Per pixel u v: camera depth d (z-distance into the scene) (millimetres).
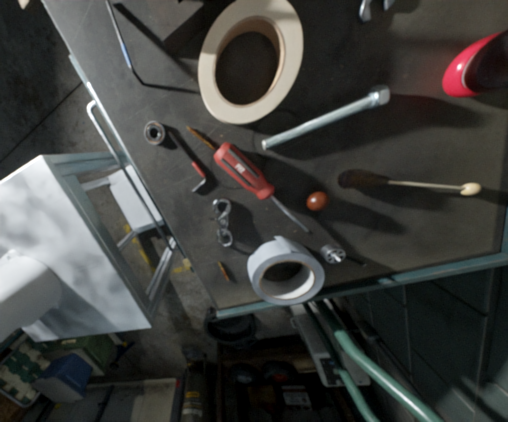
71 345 1499
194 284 1666
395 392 301
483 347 427
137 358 2427
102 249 386
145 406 2334
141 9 224
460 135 220
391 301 697
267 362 1629
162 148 290
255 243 333
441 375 588
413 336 648
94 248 386
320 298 344
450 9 181
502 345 381
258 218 311
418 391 716
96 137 1247
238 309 404
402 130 228
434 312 518
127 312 461
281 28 192
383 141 236
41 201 357
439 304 492
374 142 238
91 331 532
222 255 357
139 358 2418
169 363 2334
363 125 232
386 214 272
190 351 2128
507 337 366
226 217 308
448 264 286
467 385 505
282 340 1771
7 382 1467
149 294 544
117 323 490
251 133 259
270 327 1725
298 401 1600
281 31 193
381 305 776
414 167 241
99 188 1415
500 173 228
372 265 310
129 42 240
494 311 376
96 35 243
